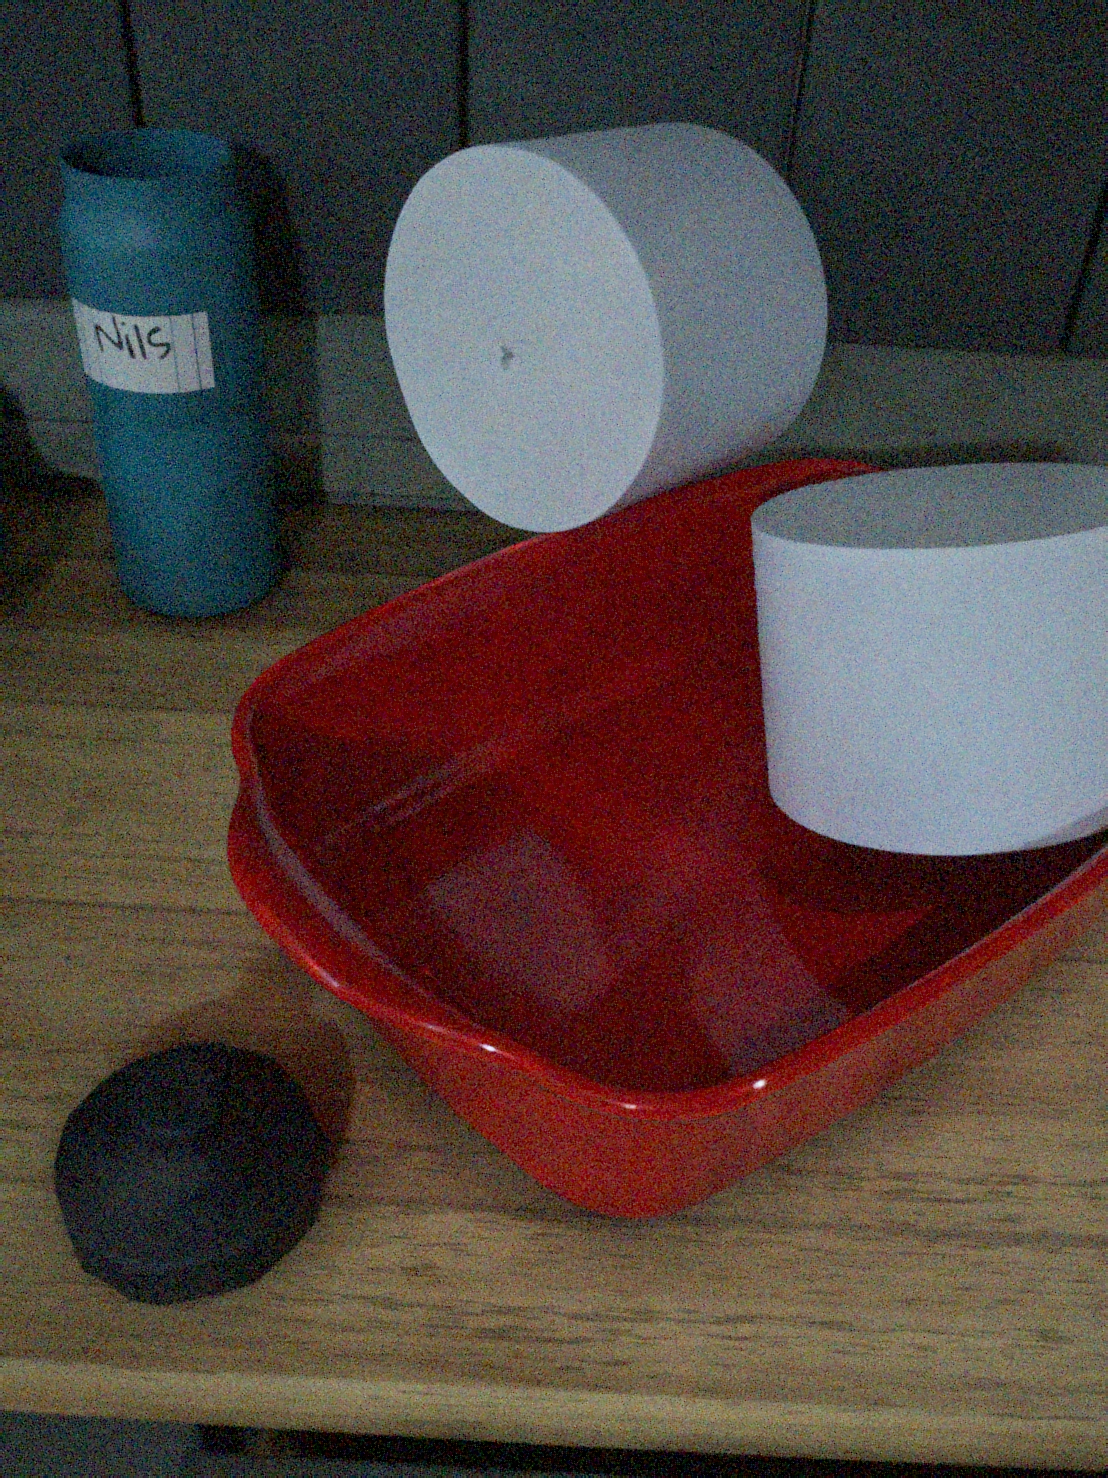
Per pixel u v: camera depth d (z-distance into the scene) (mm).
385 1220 379
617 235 435
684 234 451
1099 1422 345
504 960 442
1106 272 575
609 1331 357
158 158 532
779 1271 372
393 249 507
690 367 454
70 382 643
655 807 501
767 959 447
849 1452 355
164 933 456
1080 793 421
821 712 436
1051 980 457
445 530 659
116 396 530
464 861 476
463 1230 378
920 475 502
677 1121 324
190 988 438
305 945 341
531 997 431
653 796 506
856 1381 350
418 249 498
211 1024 428
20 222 578
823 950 451
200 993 437
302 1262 368
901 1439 350
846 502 472
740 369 475
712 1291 367
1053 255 572
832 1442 352
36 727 534
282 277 589
